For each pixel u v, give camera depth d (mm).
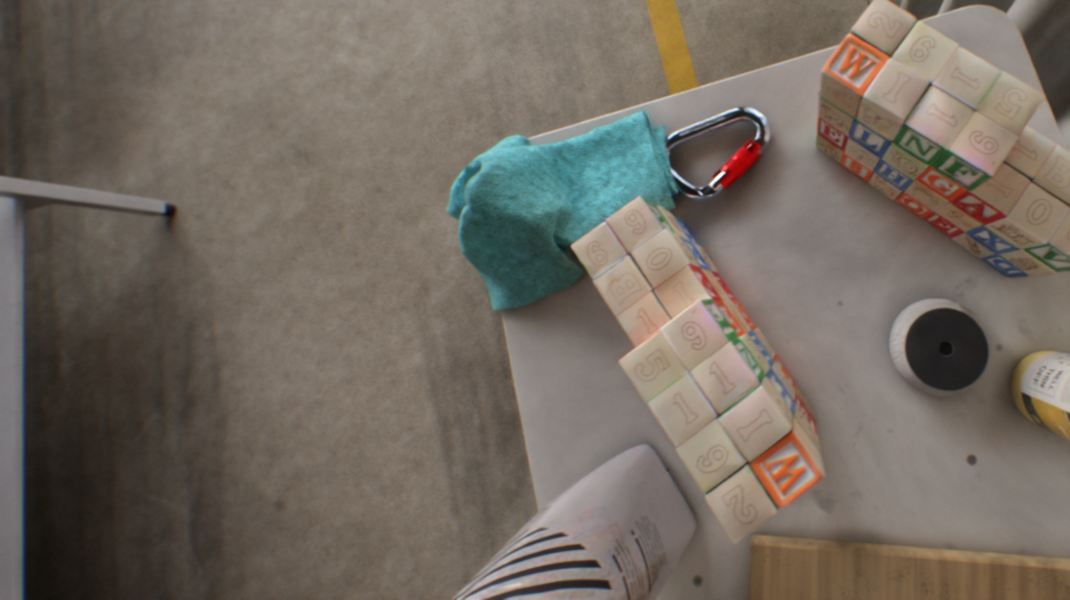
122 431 1136
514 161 310
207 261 1183
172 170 1227
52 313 1193
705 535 317
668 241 254
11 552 872
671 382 213
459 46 1220
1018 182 246
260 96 1240
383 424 1094
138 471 1119
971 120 221
